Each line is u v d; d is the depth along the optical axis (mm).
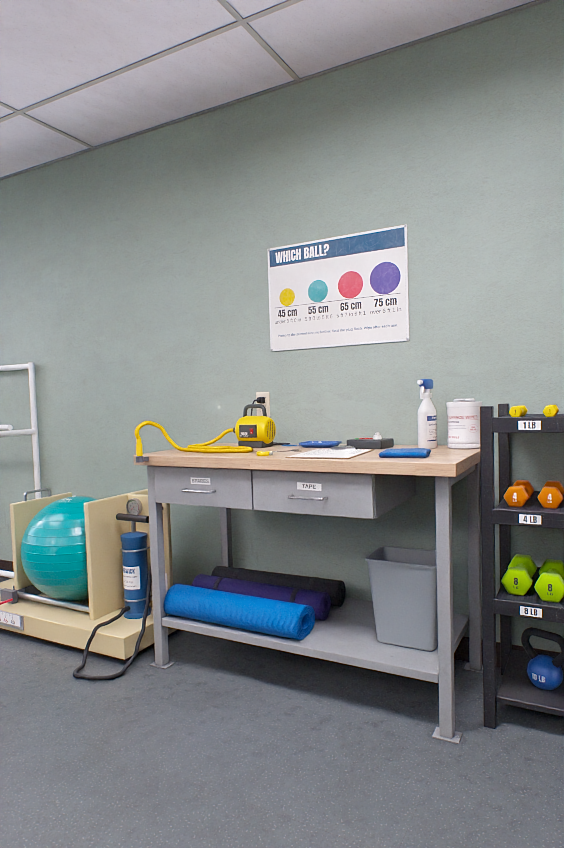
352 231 2396
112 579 2602
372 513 1822
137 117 2739
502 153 2103
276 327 2589
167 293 2882
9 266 3440
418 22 2102
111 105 2622
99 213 3068
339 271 2428
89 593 2504
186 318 2835
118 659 2389
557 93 2006
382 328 2353
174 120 2769
